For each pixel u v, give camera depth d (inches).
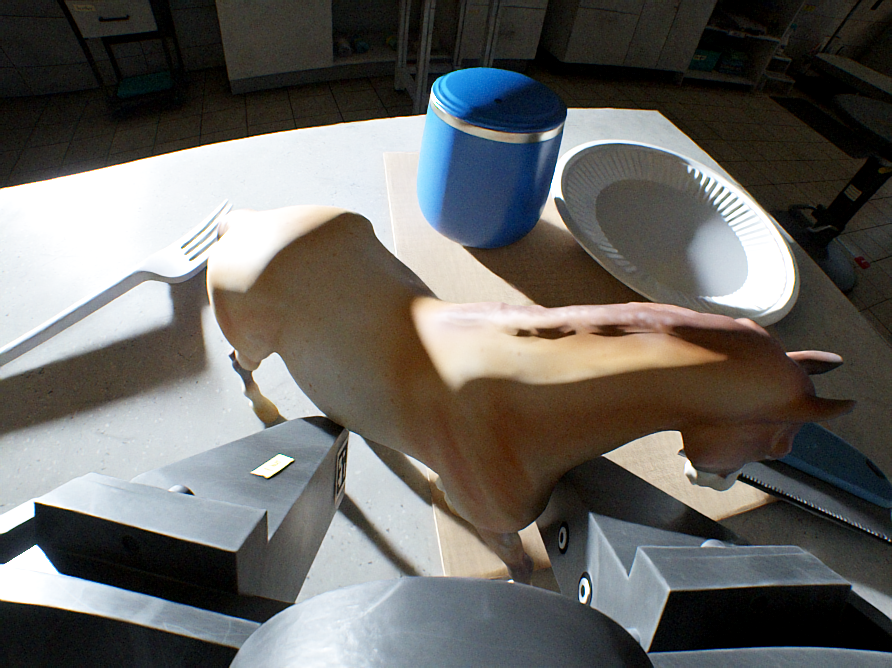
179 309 10.20
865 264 60.16
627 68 101.94
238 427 8.73
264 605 2.17
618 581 2.91
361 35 88.78
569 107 87.24
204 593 2.15
